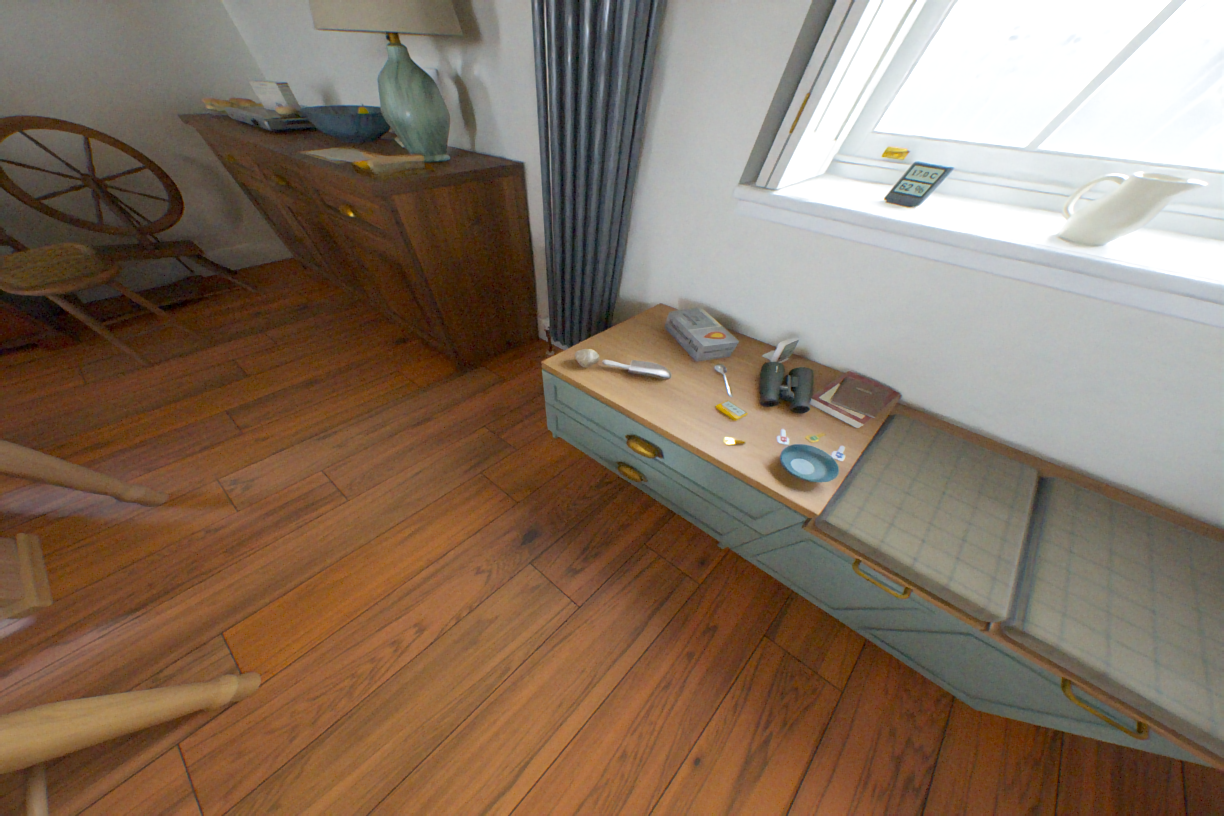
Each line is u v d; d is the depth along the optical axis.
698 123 0.751
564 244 1.124
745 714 0.789
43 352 1.596
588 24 0.649
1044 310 0.617
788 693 0.818
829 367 0.936
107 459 1.208
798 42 0.592
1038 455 0.774
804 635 0.901
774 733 0.769
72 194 1.650
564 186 0.970
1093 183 0.563
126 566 0.969
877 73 0.678
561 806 0.685
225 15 1.593
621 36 0.627
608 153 0.792
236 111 1.362
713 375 0.898
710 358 0.937
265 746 0.731
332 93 1.513
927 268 0.677
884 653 0.879
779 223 0.770
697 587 0.975
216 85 1.706
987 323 0.677
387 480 1.183
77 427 1.301
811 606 0.950
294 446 1.271
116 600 0.910
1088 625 0.515
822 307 0.848
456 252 1.161
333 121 1.143
